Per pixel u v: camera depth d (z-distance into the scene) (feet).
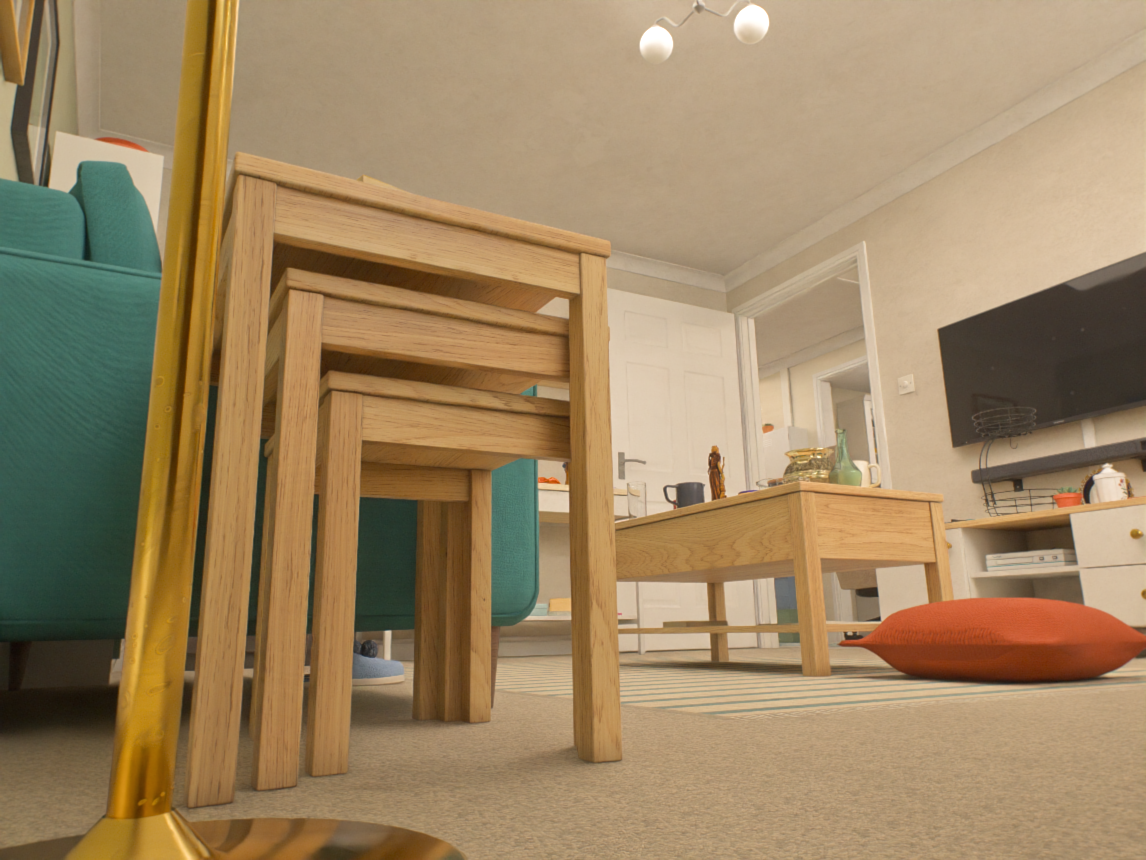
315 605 2.428
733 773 2.187
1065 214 11.387
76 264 3.604
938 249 13.104
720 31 10.326
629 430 15.134
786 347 21.956
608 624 2.503
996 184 12.337
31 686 7.331
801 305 19.114
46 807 1.963
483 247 2.588
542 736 3.032
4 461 3.276
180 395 1.212
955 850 1.416
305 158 12.869
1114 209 10.833
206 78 1.331
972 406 12.041
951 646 5.397
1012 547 11.037
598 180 13.640
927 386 13.033
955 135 12.635
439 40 10.380
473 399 2.723
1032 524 10.424
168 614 1.146
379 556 3.888
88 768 2.548
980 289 12.393
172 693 1.135
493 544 4.191
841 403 25.418
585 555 2.538
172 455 1.190
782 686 5.265
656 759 2.444
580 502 2.596
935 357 12.957
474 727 3.370
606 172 13.408
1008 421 11.539
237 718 1.973
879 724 3.227
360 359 3.016
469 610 3.632
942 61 10.983
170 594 1.153
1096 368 10.584
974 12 10.133
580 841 1.511
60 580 3.280
